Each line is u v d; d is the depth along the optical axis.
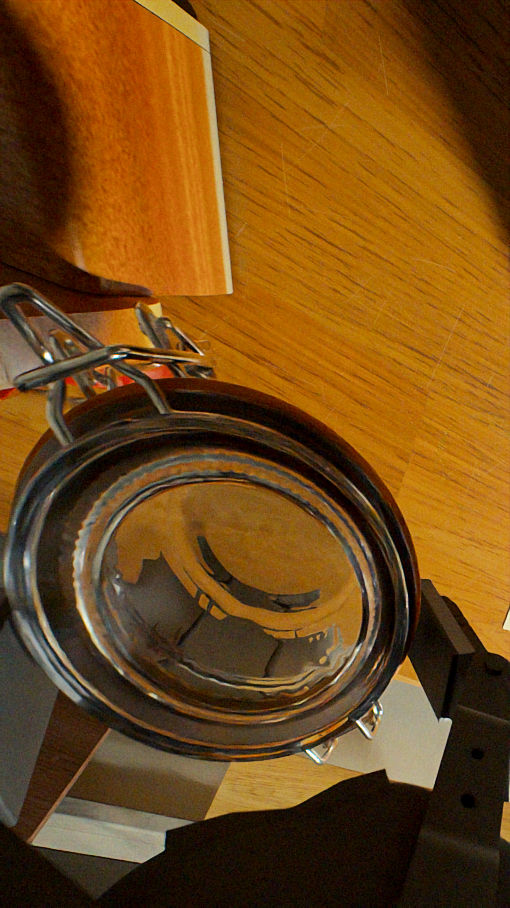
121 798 0.567
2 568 0.683
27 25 0.114
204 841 0.056
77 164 0.133
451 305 0.224
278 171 0.191
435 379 0.244
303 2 0.164
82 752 0.503
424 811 0.067
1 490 0.274
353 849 0.060
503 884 0.062
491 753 0.073
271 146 0.187
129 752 0.605
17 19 0.113
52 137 0.126
